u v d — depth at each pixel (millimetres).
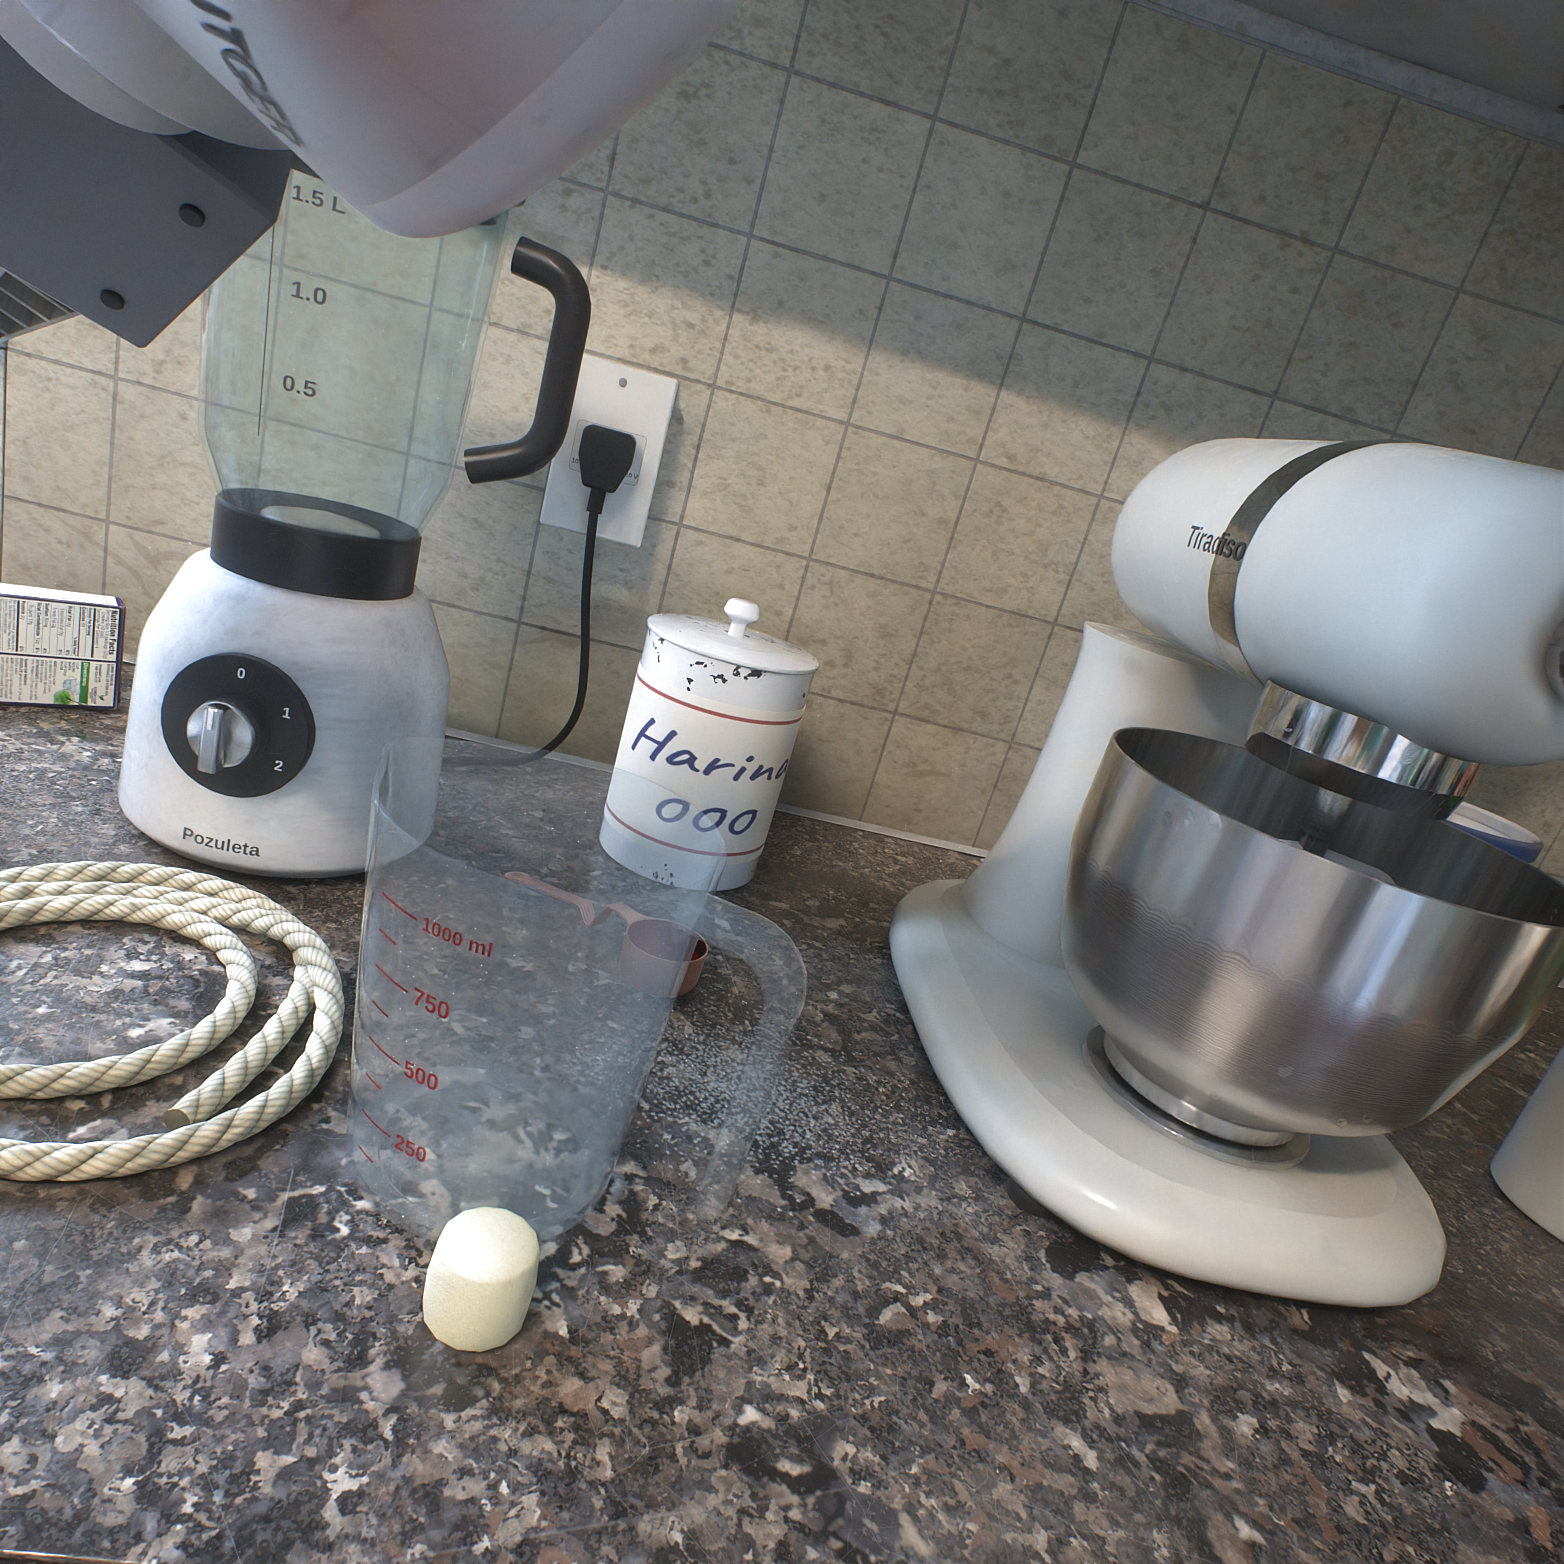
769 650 649
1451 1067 399
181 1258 320
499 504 754
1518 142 711
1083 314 732
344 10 103
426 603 570
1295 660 437
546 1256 358
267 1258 328
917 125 686
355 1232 346
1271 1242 422
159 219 273
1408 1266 436
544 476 749
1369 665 392
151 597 762
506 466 532
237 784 509
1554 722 358
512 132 112
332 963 450
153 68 207
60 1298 298
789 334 726
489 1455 288
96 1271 308
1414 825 522
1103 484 774
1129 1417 359
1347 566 401
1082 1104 474
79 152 255
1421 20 640
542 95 109
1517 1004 389
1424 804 417
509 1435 295
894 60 673
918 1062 541
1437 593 362
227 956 454
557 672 799
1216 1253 417
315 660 506
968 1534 303
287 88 115
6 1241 310
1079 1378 369
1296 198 715
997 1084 480
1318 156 707
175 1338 296
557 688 804
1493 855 489
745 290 715
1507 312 748
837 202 699
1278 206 716
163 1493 258
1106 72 682
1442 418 771
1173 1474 342
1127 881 435
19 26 221
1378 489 409
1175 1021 425
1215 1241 418
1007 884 638
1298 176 710
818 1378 340
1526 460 786
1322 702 440
